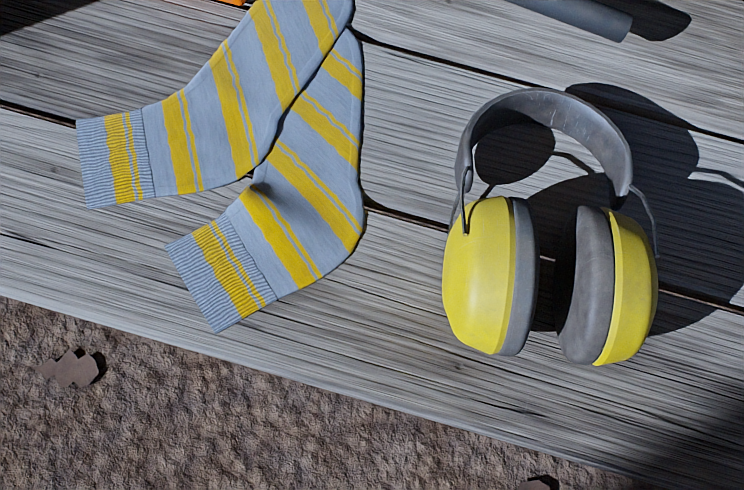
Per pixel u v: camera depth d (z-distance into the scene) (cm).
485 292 42.4
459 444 76.3
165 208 51.0
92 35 55.6
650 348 49.6
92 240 49.9
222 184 51.7
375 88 55.5
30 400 75.3
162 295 48.9
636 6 59.7
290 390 77.1
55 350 77.2
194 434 75.0
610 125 51.1
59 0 56.5
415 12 58.2
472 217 44.7
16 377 76.0
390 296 49.8
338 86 55.1
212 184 51.7
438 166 53.5
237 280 49.3
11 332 77.6
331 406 76.8
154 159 52.0
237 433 75.2
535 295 42.4
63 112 53.4
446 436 76.5
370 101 55.1
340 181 52.3
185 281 49.1
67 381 75.6
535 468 76.0
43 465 73.1
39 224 50.1
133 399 75.9
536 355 49.0
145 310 48.4
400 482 74.6
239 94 54.2
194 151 52.5
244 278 49.4
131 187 51.2
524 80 57.5
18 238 49.6
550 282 50.9
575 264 45.0
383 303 49.6
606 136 51.5
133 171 51.6
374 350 48.4
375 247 51.0
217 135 53.0
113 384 76.3
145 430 74.8
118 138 52.5
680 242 52.5
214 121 53.4
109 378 76.5
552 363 48.9
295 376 47.8
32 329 77.8
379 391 47.5
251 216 50.1
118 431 74.6
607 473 76.3
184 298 48.9
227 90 54.2
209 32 56.3
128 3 56.8
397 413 77.0
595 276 42.5
